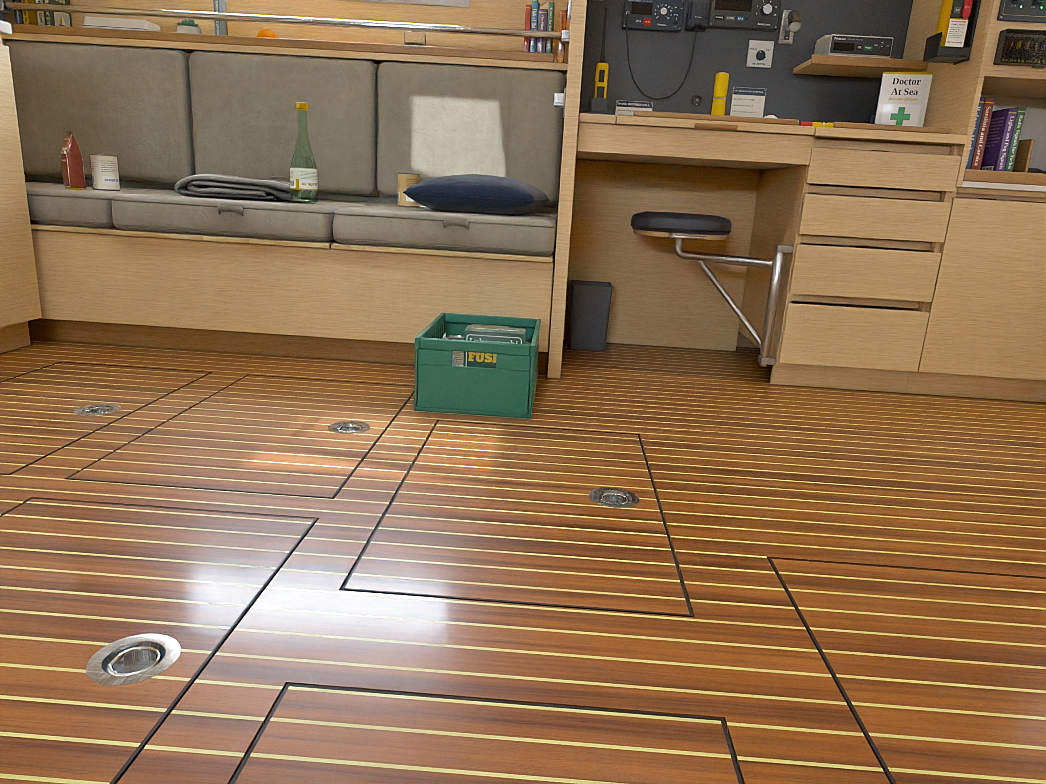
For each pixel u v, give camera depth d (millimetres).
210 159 2632
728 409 2042
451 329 2196
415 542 1177
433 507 1309
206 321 2274
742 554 1204
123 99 2591
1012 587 1149
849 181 2135
